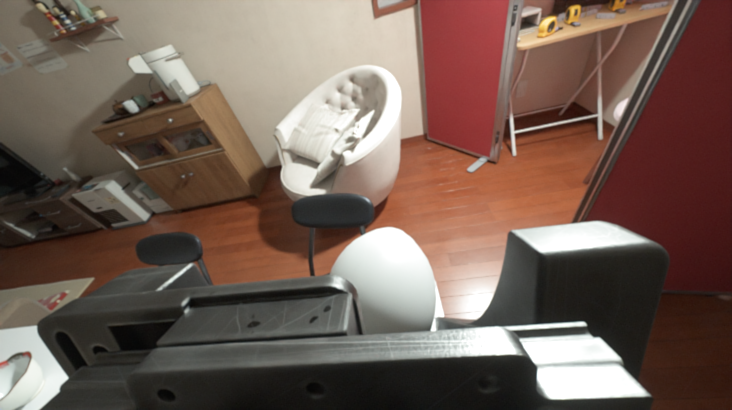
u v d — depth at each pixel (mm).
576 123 1813
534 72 1799
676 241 767
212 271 1641
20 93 1938
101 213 2234
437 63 1630
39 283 2024
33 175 2179
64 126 2120
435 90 1764
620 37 1363
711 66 469
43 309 1285
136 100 1759
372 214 762
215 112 1788
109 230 2365
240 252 1706
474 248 1295
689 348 836
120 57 1762
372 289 118
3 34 1676
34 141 2220
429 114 1937
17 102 1986
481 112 1573
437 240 1386
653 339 874
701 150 574
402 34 1652
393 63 1769
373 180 1286
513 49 1244
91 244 2262
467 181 1660
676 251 794
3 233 2412
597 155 1545
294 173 1514
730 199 644
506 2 1159
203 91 1733
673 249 791
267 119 2059
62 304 1753
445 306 1124
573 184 1432
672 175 626
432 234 1423
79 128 2131
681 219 710
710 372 785
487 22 1267
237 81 1862
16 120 2088
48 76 1852
